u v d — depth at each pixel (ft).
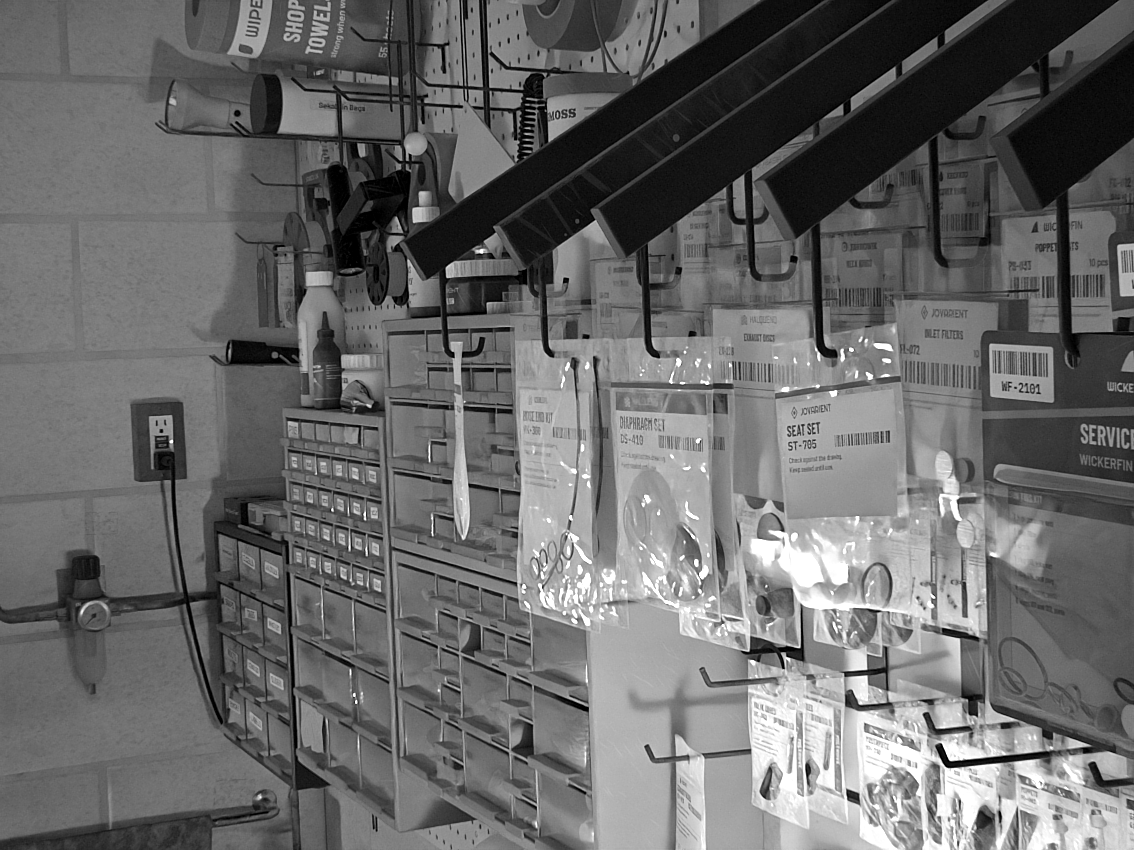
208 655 8.912
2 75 8.405
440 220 4.125
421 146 6.069
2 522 8.467
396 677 6.318
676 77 4.376
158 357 8.757
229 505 8.454
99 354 8.638
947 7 3.476
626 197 3.191
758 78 3.823
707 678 4.285
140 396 8.721
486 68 6.179
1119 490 2.177
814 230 2.716
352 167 7.719
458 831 7.300
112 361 8.659
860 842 4.627
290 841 9.123
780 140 3.324
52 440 8.550
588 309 4.767
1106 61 2.219
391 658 6.312
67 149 8.537
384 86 7.207
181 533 8.831
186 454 8.829
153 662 8.796
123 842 8.462
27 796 8.561
